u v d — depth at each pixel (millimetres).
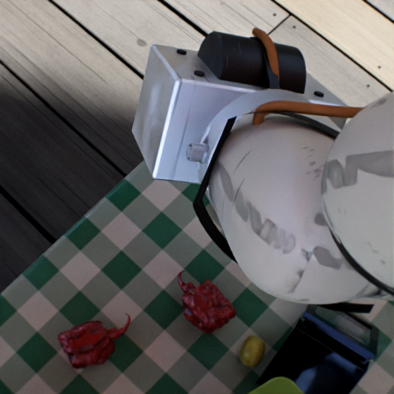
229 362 564
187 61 404
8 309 571
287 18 1627
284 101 321
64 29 1580
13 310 571
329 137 311
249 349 551
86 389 548
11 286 580
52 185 1422
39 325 567
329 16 1636
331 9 1646
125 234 604
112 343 548
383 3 1667
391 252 215
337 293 302
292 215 285
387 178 209
